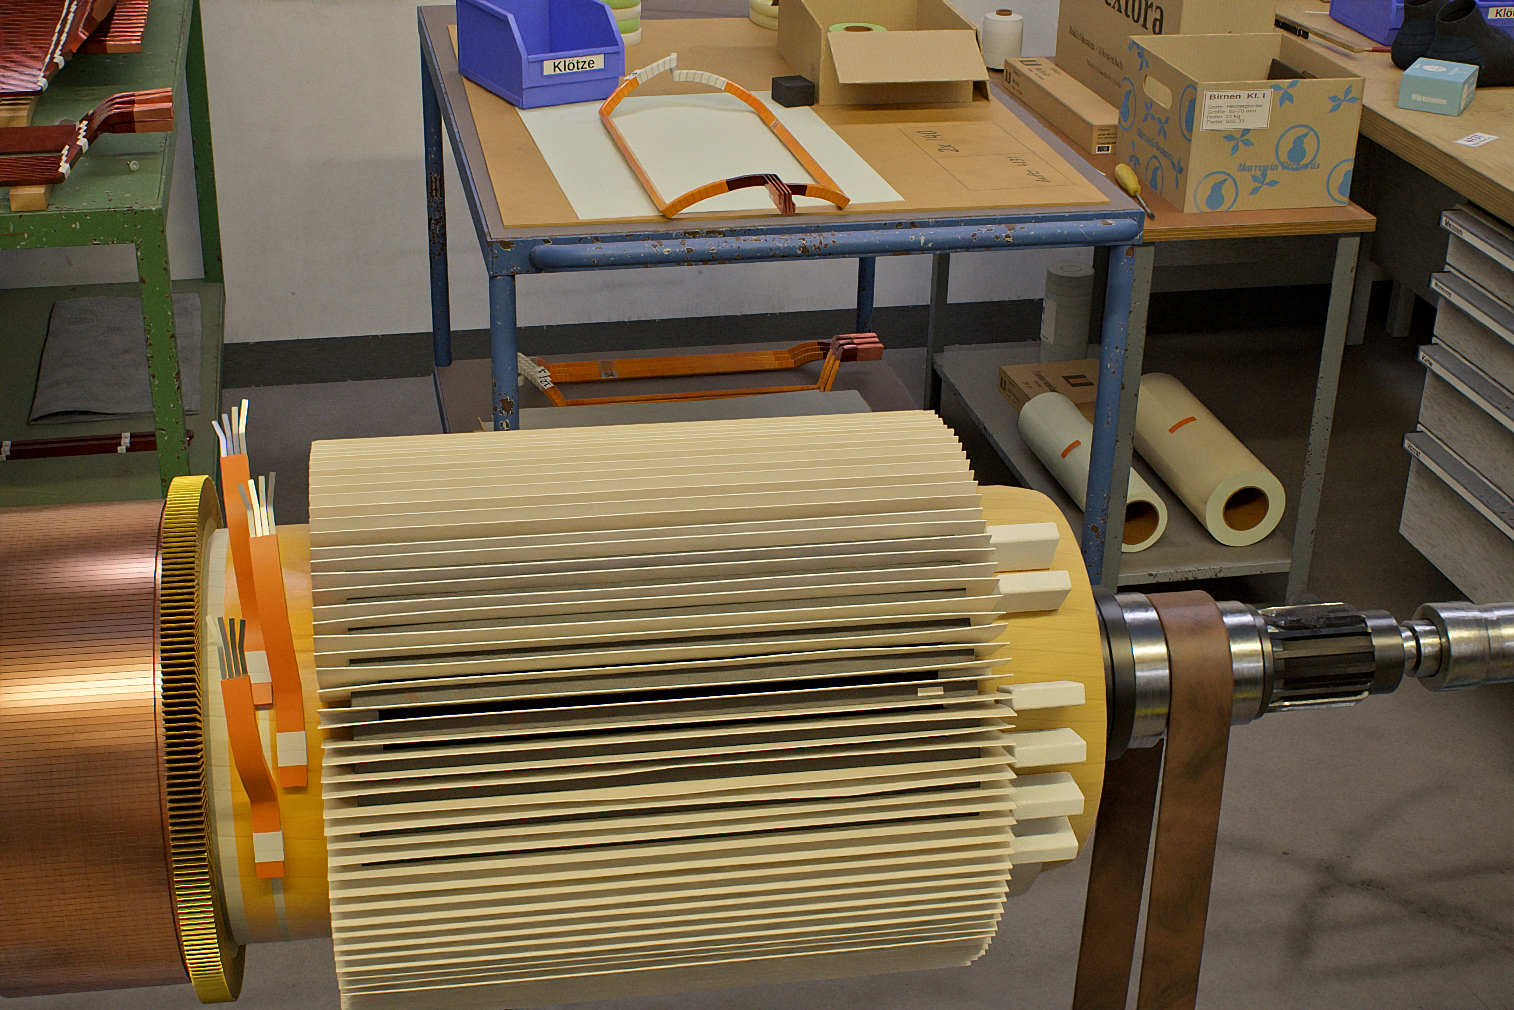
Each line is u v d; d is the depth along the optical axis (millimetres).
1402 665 1516
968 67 2882
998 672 1355
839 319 4570
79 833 1241
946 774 1308
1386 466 4135
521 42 2844
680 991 1404
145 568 1292
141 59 3115
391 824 1243
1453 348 3178
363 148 4188
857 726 1295
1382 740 3225
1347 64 3549
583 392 3630
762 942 1333
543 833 1275
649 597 1278
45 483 3282
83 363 3688
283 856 1283
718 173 2646
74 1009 2590
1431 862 2939
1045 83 3653
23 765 1231
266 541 1244
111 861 1249
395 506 1302
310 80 4107
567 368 3684
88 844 1243
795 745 1276
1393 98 3356
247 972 2664
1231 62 3399
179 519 1312
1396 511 3953
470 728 1256
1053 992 2668
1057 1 4358
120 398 3566
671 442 1386
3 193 2531
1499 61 3399
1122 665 1447
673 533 1312
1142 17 3549
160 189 2563
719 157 2709
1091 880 1666
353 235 4261
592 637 1265
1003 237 2394
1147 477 3730
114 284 4084
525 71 2848
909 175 2662
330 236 4252
